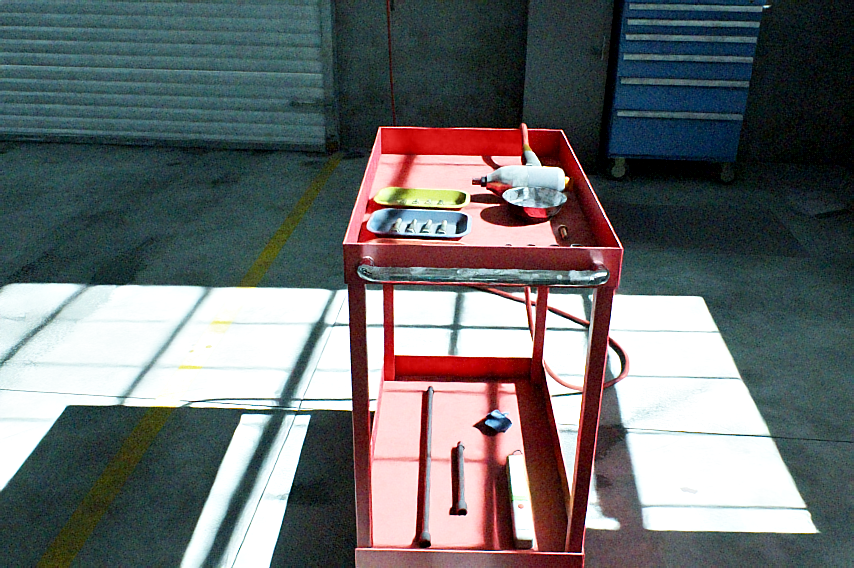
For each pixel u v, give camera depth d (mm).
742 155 4704
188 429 2247
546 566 1580
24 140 4867
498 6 4470
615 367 2577
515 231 1533
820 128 4596
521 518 1706
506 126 4758
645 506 1977
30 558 1797
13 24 4665
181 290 3057
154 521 1910
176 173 4391
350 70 4699
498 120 4747
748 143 4670
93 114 4842
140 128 4853
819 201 4069
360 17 4564
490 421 2043
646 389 2461
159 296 3008
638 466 2119
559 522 1744
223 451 2158
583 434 1445
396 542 1684
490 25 4518
